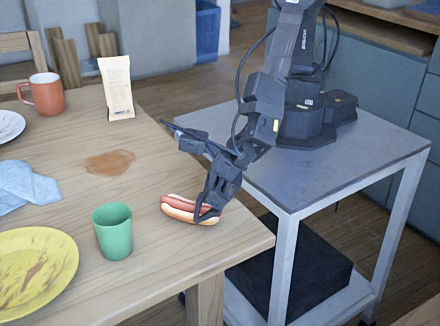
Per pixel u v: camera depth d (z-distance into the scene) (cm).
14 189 89.7
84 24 317.8
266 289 125.7
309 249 139.2
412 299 164.5
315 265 133.7
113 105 115.5
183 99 301.8
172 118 278.5
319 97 111.3
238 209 89.0
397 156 103.9
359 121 118.2
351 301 135.6
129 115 120.4
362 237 190.7
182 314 156.3
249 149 76.3
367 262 178.8
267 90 73.3
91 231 83.1
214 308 95.6
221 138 109.6
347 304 134.6
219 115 119.9
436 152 168.0
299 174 97.1
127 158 103.9
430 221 179.7
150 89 314.2
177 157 104.8
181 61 333.0
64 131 114.0
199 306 92.2
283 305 104.4
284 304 104.4
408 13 165.3
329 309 132.9
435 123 164.8
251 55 375.6
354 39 185.1
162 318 154.8
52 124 116.9
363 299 138.3
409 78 168.4
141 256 77.9
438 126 164.2
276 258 97.1
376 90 182.6
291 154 103.9
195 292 91.1
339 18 197.0
